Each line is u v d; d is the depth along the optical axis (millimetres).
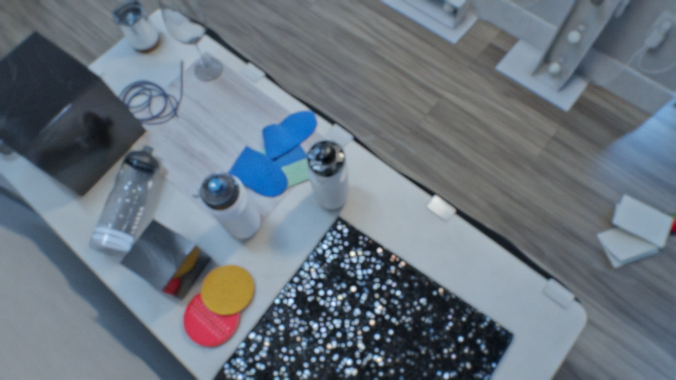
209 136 998
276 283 871
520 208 1680
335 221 903
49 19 2140
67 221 940
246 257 893
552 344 807
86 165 916
